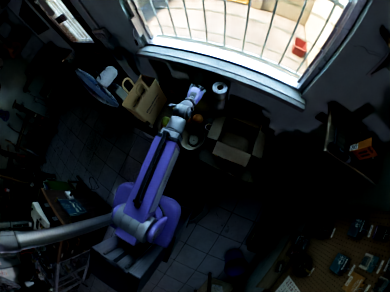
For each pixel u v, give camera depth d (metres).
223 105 0.830
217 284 1.054
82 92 2.192
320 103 0.503
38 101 1.893
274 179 1.431
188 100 0.639
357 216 0.333
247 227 1.324
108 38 0.804
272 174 1.439
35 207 0.672
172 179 1.386
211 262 1.249
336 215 0.515
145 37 0.766
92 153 1.927
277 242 1.018
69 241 0.837
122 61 1.159
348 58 0.239
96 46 1.054
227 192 1.489
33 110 1.833
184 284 1.179
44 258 0.577
